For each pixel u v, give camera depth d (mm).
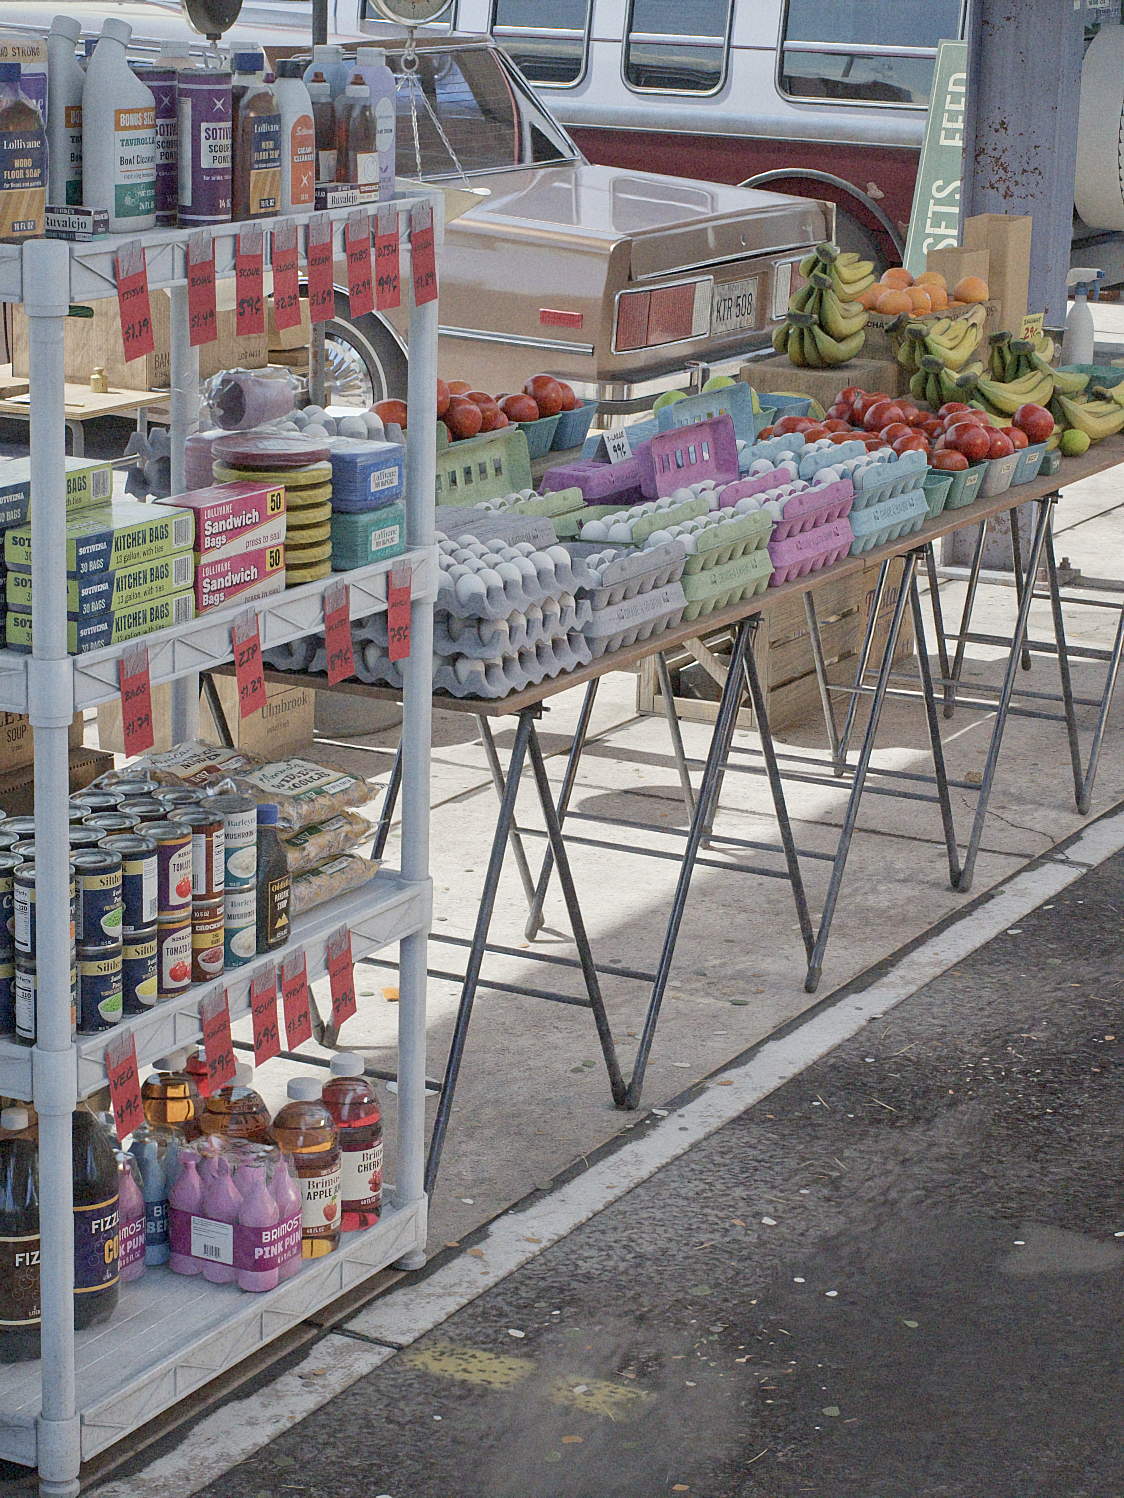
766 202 10631
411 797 4477
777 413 6554
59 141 3867
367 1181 4526
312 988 5788
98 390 8157
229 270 3902
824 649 7789
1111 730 7696
